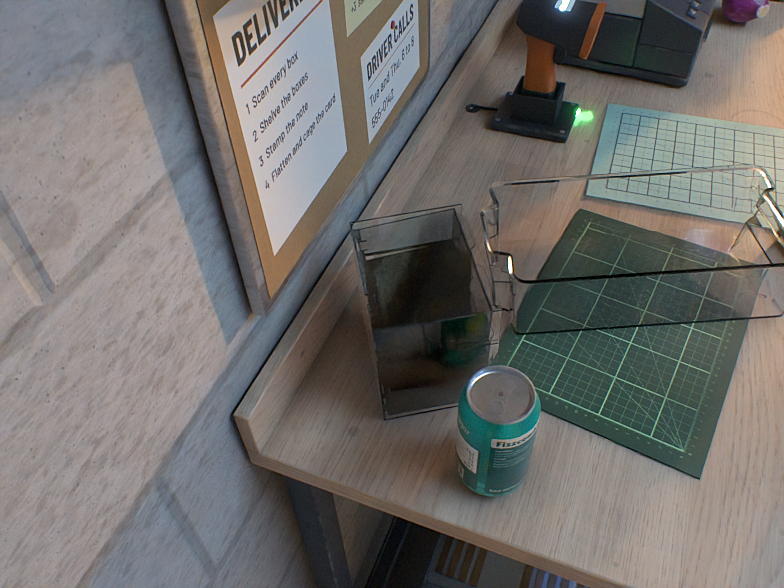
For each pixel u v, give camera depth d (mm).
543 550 579
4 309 350
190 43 409
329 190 649
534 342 725
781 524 587
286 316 676
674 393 676
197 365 541
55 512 426
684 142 952
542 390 684
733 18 1161
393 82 734
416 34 764
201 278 515
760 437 643
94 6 355
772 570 561
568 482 619
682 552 573
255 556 760
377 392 692
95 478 455
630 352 712
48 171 354
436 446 649
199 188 483
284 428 668
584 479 621
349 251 745
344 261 735
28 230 351
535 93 955
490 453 547
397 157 870
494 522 597
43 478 408
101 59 368
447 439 653
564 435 652
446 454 642
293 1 500
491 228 851
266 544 783
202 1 405
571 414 664
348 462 640
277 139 530
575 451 640
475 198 890
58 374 398
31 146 340
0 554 391
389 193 813
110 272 418
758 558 568
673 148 943
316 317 696
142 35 392
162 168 439
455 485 621
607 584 566
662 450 635
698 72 1077
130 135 404
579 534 587
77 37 349
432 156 946
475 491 602
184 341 515
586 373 696
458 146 968
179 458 551
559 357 711
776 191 875
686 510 598
